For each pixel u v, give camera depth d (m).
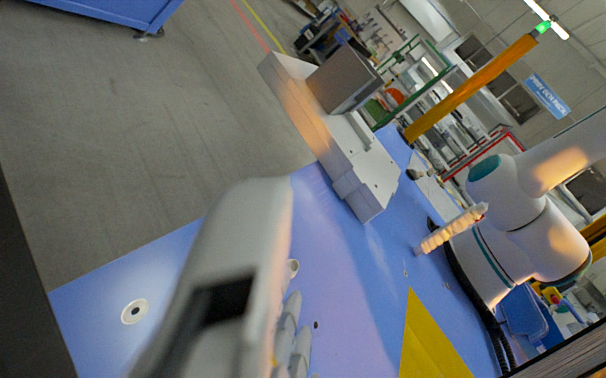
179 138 1.005
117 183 0.731
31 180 0.585
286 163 1.475
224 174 1.069
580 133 0.578
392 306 0.338
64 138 0.694
